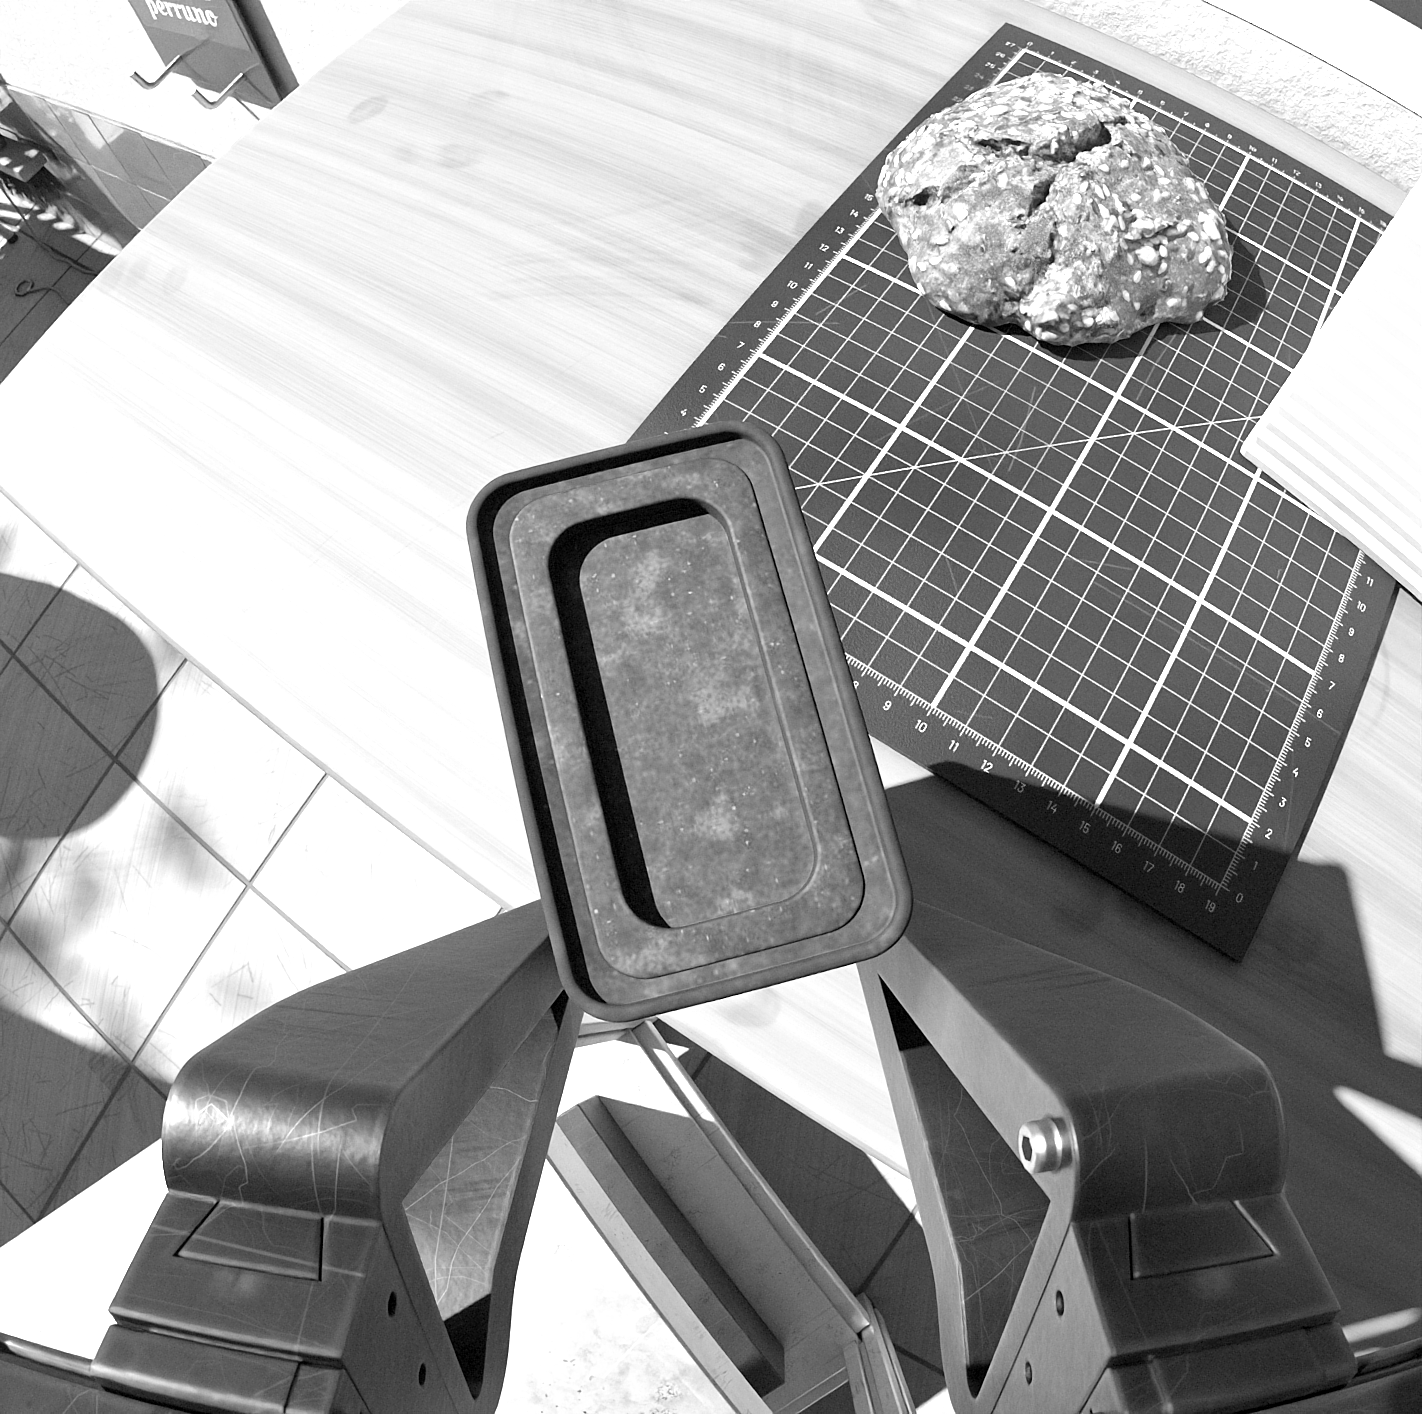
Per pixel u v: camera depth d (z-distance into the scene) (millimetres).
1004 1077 80
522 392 287
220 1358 53
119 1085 1091
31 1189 1043
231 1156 65
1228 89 337
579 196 313
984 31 339
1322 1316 55
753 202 309
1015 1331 75
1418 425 210
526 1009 104
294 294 306
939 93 322
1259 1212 65
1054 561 260
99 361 303
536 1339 357
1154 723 245
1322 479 250
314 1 612
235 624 267
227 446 287
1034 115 262
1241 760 241
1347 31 304
